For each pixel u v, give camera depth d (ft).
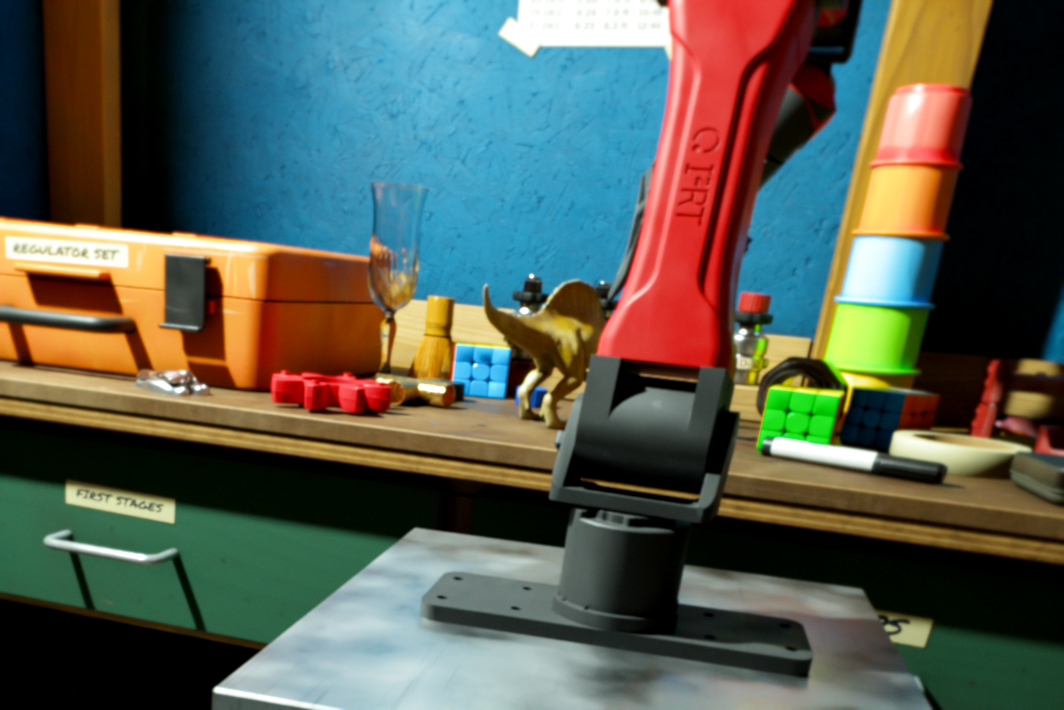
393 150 4.343
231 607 2.987
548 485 2.503
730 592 2.093
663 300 1.625
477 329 4.410
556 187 4.200
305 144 4.443
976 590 2.371
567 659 1.626
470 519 2.747
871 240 3.146
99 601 3.120
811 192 3.936
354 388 2.682
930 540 2.286
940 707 2.481
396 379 3.089
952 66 3.298
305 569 2.874
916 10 3.278
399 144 4.328
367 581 1.941
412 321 4.482
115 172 4.509
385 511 2.745
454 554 2.190
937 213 3.076
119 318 2.961
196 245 2.898
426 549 2.210
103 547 3.052
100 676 4.778
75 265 3.014
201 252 2.895
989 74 3.654
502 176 4.248
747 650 1.653
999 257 3.824
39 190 4.498
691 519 1.633
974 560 2.410
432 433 2.545
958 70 3.297
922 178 3.031
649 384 1.672
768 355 4.101
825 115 2.388
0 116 4.198
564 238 4.255
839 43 2.289
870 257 3.156
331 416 2.672
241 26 4.363
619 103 4.032
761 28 1.544
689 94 1.592
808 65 2.342
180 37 4.454
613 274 4.243
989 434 3.272
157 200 4.724
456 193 4.324
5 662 4.935
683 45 1.587
